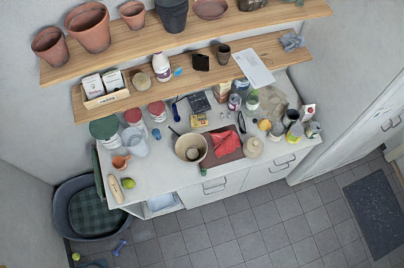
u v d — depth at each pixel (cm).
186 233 212.0
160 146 146.7
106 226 206.3
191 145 145.0
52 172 194.4
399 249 196.9
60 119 140.4
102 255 204.5
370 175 226.5
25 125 133.2
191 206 203.2
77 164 196.2
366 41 91.2
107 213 213.1
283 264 199.3
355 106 111.3
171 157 143.9
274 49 126.3
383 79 89.1
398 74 81.4
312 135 140.8
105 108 114.6
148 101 116.0
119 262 202.3
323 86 132.2
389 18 75.7
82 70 86.4
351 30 97.3
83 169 207.5
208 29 92.2
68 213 216.2
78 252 205.1
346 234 206.4
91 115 113.3
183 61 124.0
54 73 86.4
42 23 85.3
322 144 150.9
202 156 140.8
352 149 168.4
